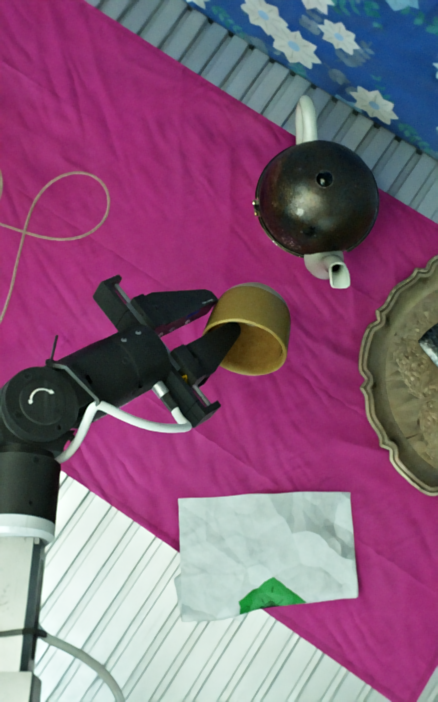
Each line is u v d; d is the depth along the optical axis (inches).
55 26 44.20
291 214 37.37
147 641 39.05
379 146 43.26
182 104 43.54
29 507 24.94
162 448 40.51
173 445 40.54
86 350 28.41
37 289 41.82
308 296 41.86
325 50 40.61
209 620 38.21
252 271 42.06
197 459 40.44
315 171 36.98
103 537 39.82
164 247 42.24
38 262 42.05
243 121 43.41
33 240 42.24
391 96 40.66
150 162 42.99
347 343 41.46
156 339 29.46
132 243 42.25
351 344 41.46
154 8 44.49
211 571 38.71
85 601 39.78
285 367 41.23
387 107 41.67
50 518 25.38
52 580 39.48
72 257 42.11
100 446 40.51
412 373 41.17
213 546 39.19
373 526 39.97
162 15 44.39
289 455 40.50
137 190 42.74
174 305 31.45
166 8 44.46
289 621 39.21
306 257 39.09
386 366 41.22
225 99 43.60
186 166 42.97
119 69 43.83
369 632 39.16
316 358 41.32
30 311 41.61
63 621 39.18
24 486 25.12
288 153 38.15
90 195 42.67
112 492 40.14
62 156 43.01
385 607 39.35
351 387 41.08
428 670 38.92
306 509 39.52
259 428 40.71
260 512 39.53
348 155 37.72
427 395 40.99
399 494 40.23
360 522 39.99
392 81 39.57
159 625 39.17
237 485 40.24
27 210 42.50
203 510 39.85
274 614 39.26
